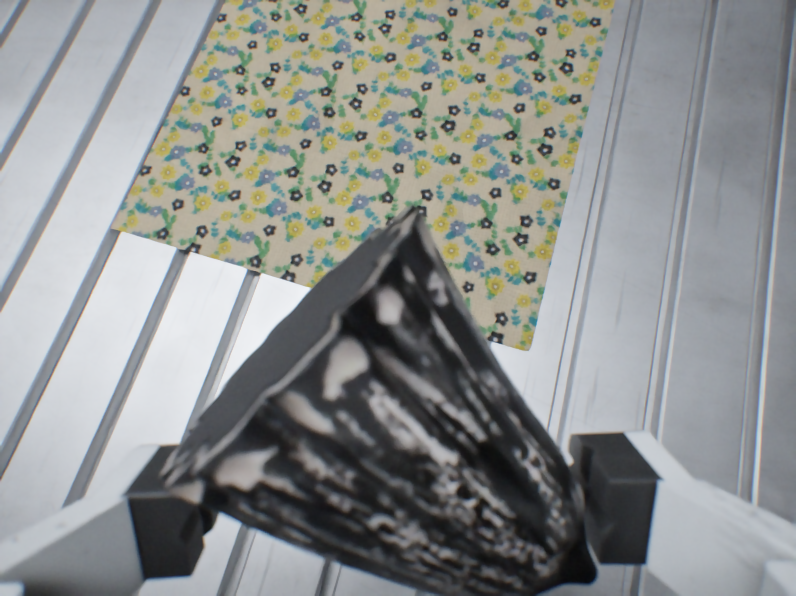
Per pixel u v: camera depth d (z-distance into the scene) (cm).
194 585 28.6
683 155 36.2
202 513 9.4
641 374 30.7
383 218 34.6
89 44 40.3
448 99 37.1
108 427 32.3
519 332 31.8
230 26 40.1
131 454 9.2
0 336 33.5
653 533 8.4
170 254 34.6
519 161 35.3
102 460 30.8
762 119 35.4
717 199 33.8
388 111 37.1
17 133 38.8
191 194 35.8
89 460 31.3
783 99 36.2
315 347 5.6
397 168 35.7
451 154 35.8
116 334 33.1
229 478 5.7
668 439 29.6
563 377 32.1
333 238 34.3
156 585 28.7
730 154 34.8
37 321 33.7
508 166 35.3
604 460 8.7
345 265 9.2
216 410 8.1
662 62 37.2
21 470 30.9
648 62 37.3
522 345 31.5
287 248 34.3
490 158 35.5
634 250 33.1
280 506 6.0
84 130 38.0
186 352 32.5
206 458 5.7
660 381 31.2
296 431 5.9
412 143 36.2
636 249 33.1
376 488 6.4
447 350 6.6
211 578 28.6
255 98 38.0
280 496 5.9
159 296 34.0
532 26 38.7
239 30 39.9
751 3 38.3
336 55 38.8
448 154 35.8
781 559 6.5
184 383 32.0
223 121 37.5
